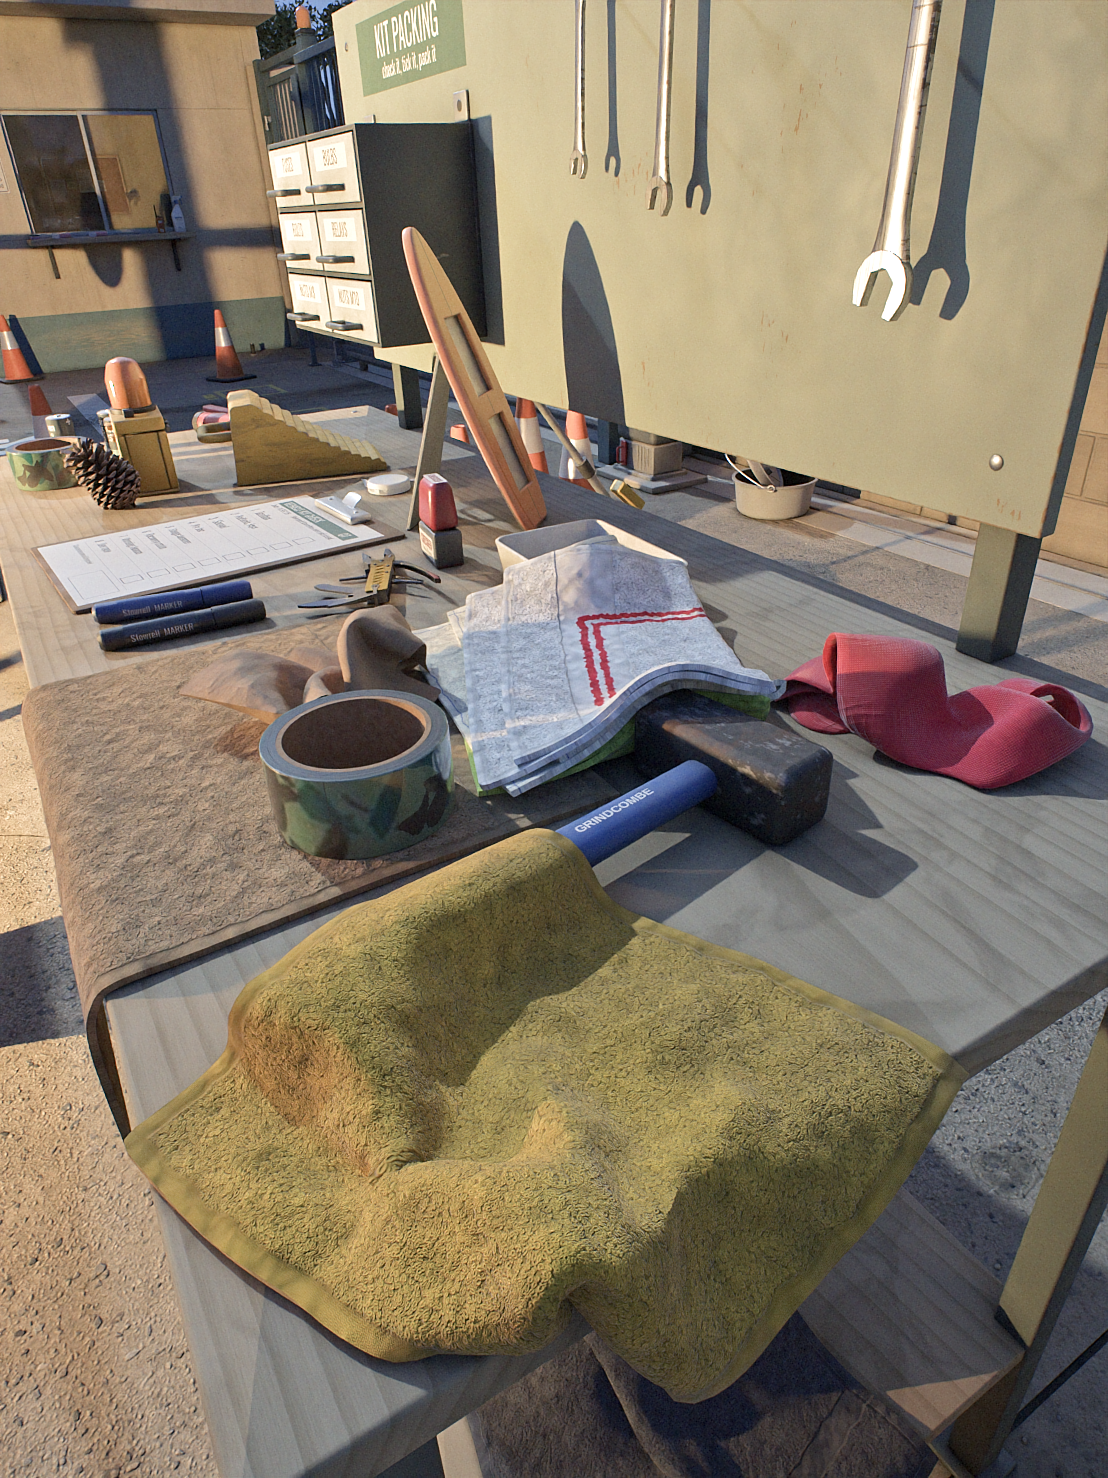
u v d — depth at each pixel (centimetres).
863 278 58.9
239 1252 29.6
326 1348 27.5
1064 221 50.9
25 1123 130.5
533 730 54.1
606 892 45.2
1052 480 55.7
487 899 39.6
